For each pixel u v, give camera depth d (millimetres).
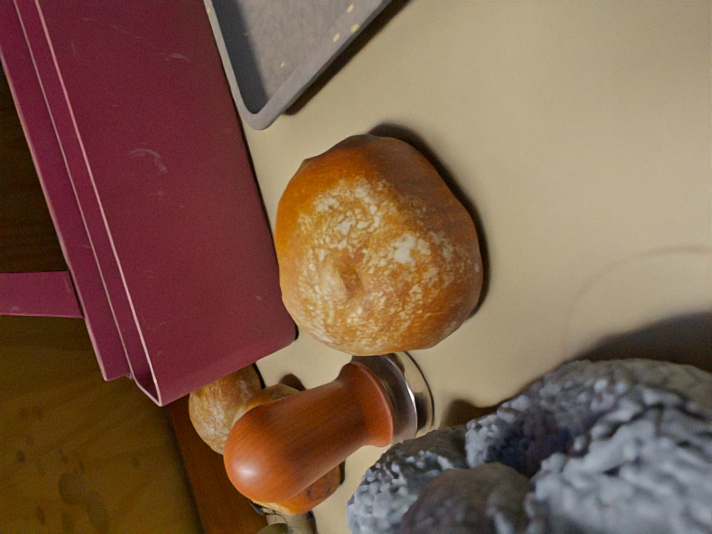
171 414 530
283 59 260
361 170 175
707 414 97
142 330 285
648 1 120
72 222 372
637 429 99
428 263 166
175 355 295
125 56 291
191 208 307
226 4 273
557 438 130
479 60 164
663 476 94
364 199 170
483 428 177
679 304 133
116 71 287
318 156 196
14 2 359
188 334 300
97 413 508
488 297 190
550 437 132
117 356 384
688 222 126
